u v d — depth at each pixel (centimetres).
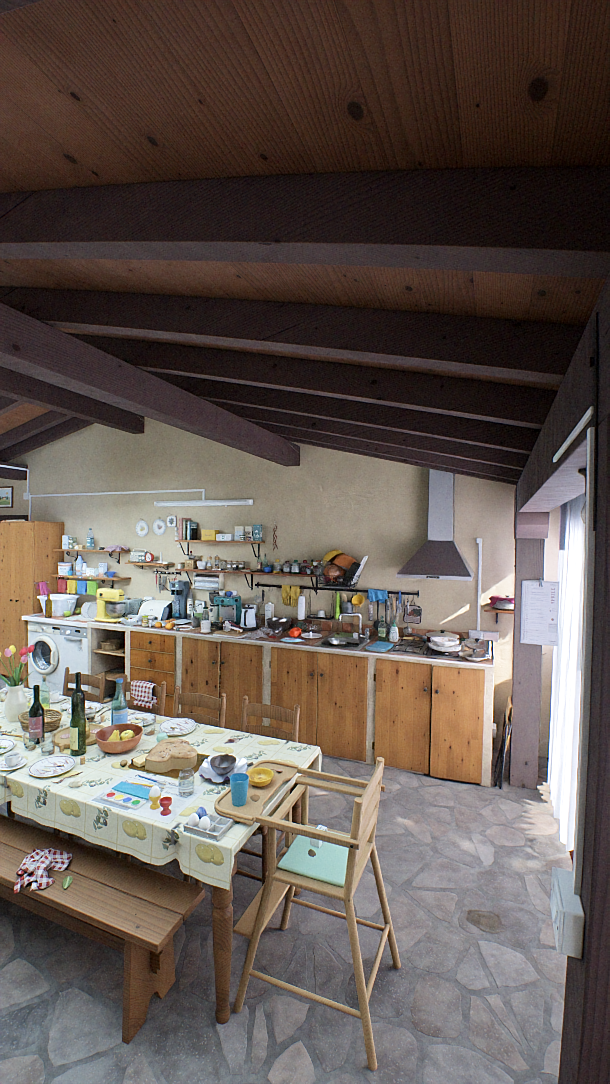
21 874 181.2
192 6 60.0
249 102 74.7
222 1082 148.4
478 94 63.7
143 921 162.4
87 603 527.0
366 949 202.1
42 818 191.9
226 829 167.4
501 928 213.3
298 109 73.9
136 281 165.9
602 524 74.8
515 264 79.6
